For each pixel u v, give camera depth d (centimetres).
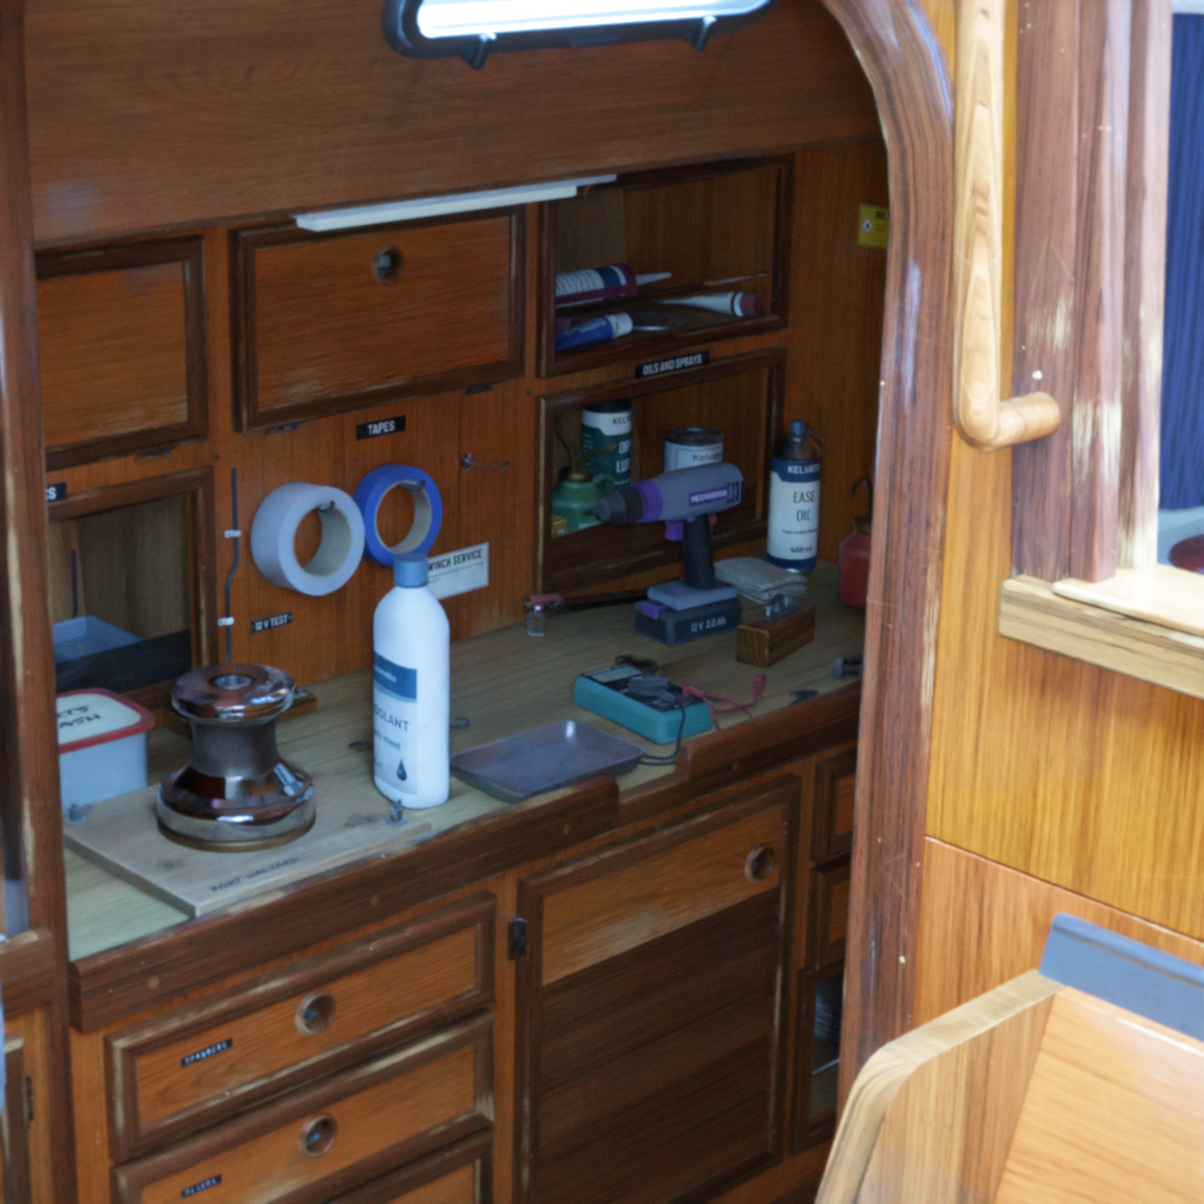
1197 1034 115.7
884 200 302.0
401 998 230.2
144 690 257.2
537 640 289.1
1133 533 118.6
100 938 213.6
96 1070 208.1
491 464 278.6
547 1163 251.7
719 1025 266.5
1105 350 114.0
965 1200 118.9
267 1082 219.8
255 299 252.9
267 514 260.7
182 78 210.6
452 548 283.8
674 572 312.0
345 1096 227.1
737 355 309.6
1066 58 111.8
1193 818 117.4
